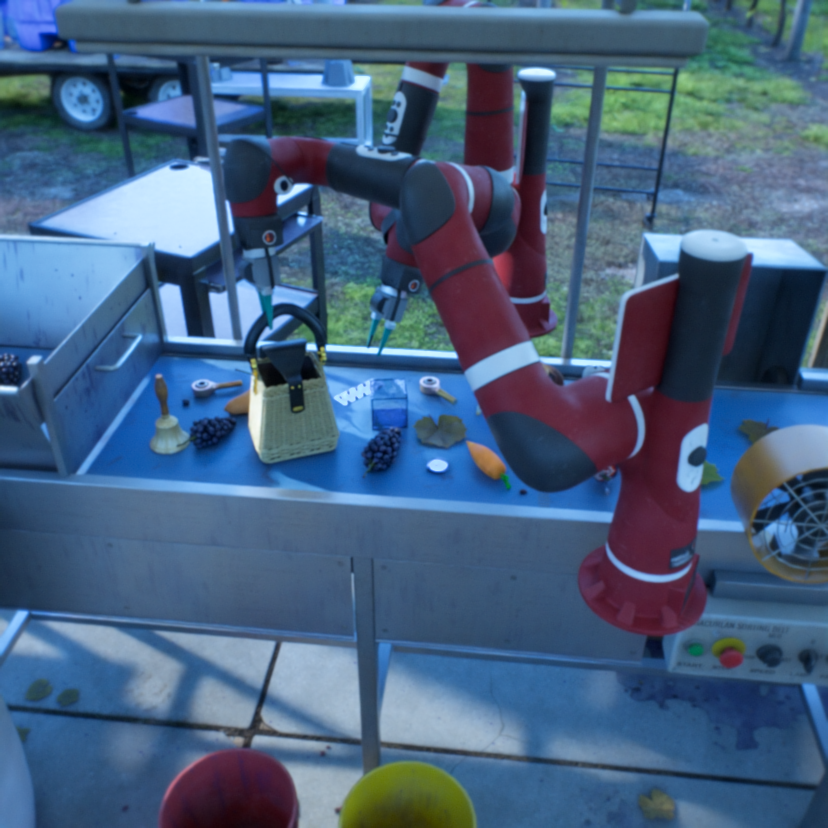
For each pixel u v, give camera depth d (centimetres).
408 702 232.8
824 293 446.5
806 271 192.4
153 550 166.9
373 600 168.7
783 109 756.6
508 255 207.0
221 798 195.6
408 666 243.0
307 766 216.5
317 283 283.3
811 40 1015.5
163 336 202.8
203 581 170.2
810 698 201.9
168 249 224.9
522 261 206.3
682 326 111.2
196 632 220.8
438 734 224.5
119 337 180.7
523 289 209.3
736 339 219.7
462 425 178.8
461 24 130.6
